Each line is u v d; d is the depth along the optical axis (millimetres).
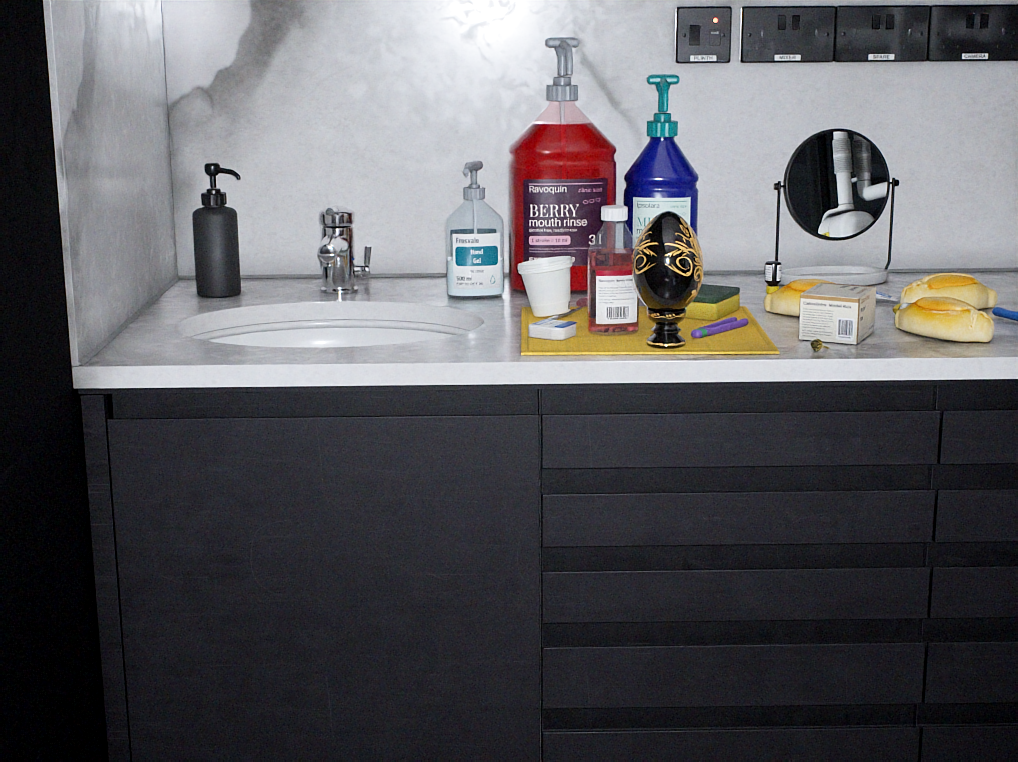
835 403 1910
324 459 1883
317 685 1957
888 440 1890
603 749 1985
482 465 1889
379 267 2422
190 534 1904
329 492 1894
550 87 2232
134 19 2140
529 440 1882
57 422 1768
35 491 1680
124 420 1867
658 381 1846
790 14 2329
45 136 1732
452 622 1939
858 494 1906
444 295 2265
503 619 1939
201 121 2362
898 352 1875
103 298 1951
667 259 1837
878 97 2370
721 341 1927
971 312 1923
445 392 1898
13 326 1608
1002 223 2422
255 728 1970
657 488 1933
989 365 1848
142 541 1905
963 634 1989
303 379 1838
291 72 2346
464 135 2374
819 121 2378
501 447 1883
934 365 1847
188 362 1847
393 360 1850
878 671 1965
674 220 1851
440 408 1903
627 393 1902
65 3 1788
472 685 1960
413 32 2335
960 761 1998
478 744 1981
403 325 2221
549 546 1916
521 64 2349
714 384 1871
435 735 1976
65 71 1785
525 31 2337
